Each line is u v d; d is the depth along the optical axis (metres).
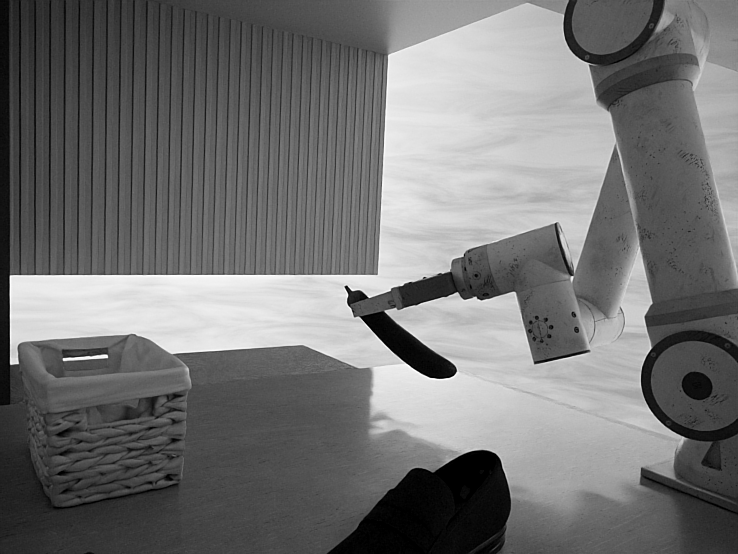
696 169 0.677
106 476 0.682
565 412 1.112
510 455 0.882
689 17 0.720
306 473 0.785
